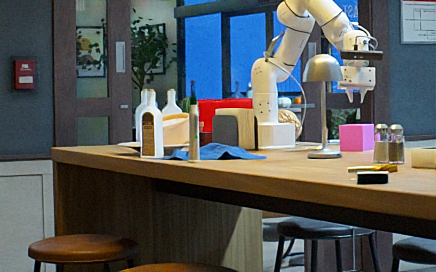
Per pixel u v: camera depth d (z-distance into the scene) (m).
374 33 6.504
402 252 3.142
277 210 3.141
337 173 2.455
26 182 5.357
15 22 5.366
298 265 6.852
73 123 5.488
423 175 2.351
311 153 2.957
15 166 5.321
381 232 6.474
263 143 3.444
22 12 5.388
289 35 3.583
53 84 5.456
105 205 3.761
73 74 5.499
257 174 2.477
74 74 5.502
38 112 5.411
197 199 3.952
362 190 2.121
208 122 3.788
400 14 6.629
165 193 3.885
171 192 3.755
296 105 6.394
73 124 5.488
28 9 5.405
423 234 2.565
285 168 2.633
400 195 2.017
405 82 6.636
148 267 2.791
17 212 5.324
